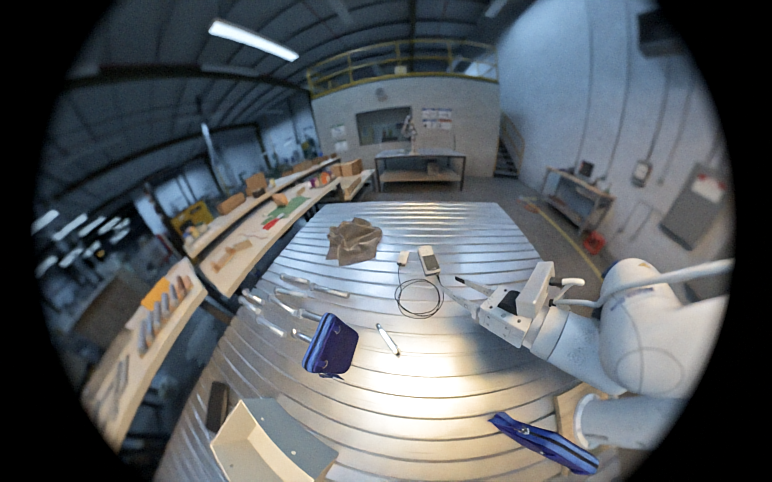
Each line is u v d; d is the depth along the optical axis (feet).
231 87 10.238
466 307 0.708
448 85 7.601
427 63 20.101
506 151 11.713
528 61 3.711
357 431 0.327
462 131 9.753
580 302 0.169
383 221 2.380
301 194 4.006
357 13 5.986
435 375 0.657
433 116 9.548
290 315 1.114
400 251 1.775
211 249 6.525
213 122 16.038
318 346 0.495
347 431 0.321
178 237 3.929
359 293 1.335
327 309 1.193
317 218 2.765
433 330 0.942
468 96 7.749
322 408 0.448
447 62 18.747
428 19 6.963
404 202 2.874
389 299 1.281
